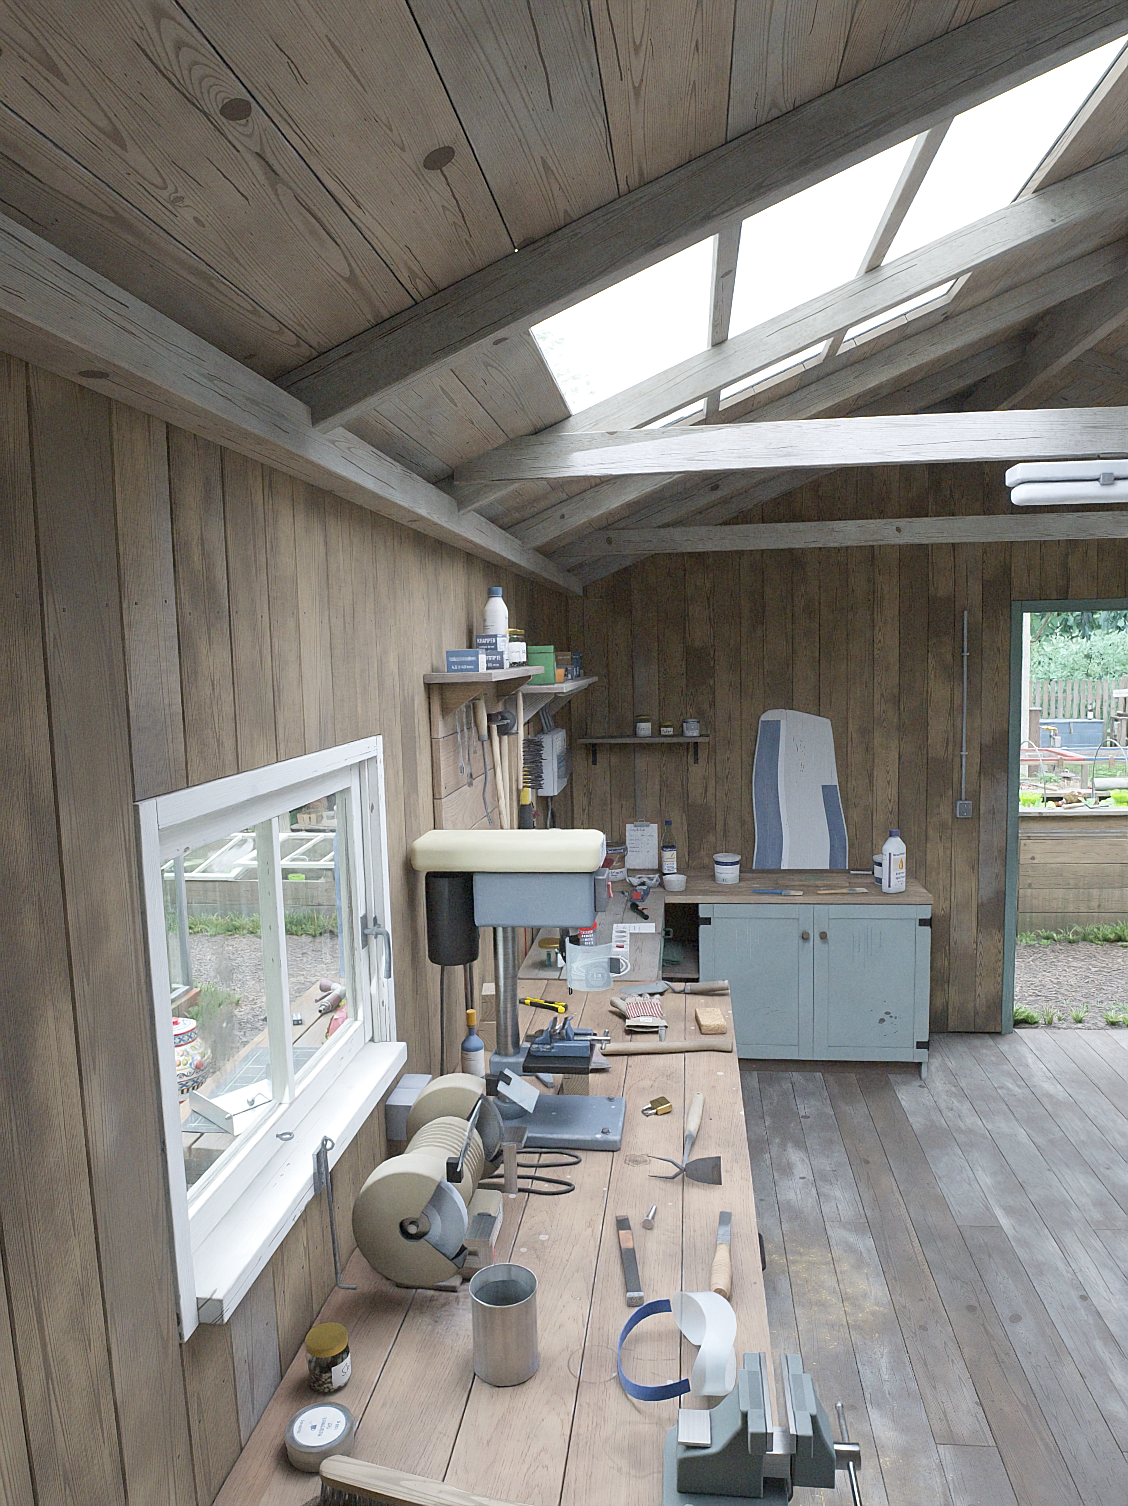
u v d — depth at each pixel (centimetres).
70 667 87.1
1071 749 846.4
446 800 214.4
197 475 110.6
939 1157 343.0
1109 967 535.6
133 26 64.2
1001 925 445.6
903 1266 282.4
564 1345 132.7
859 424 191.5
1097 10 108.7
